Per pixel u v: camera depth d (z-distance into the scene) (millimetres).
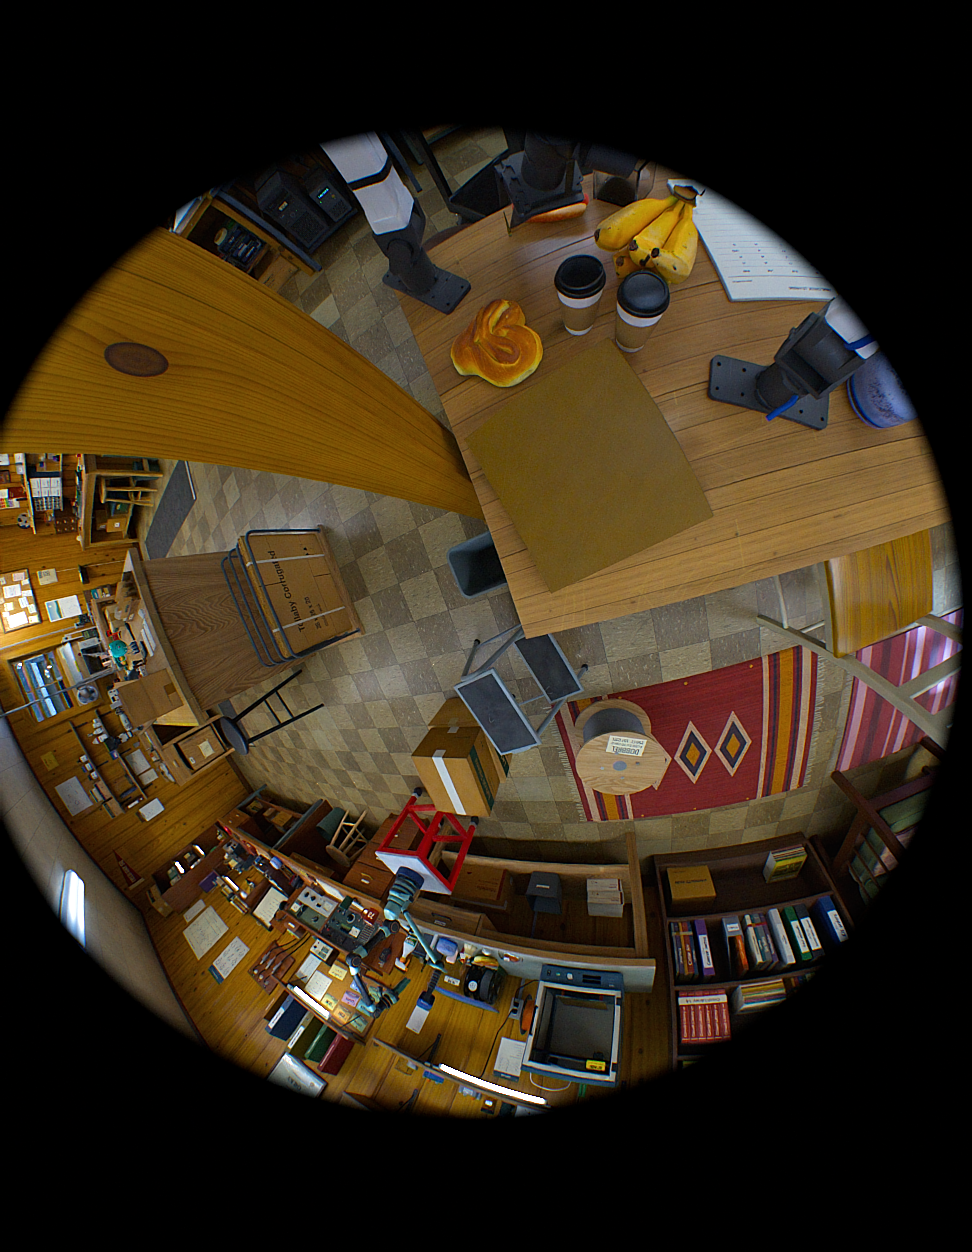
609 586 409
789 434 242
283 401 167
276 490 1554
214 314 96
